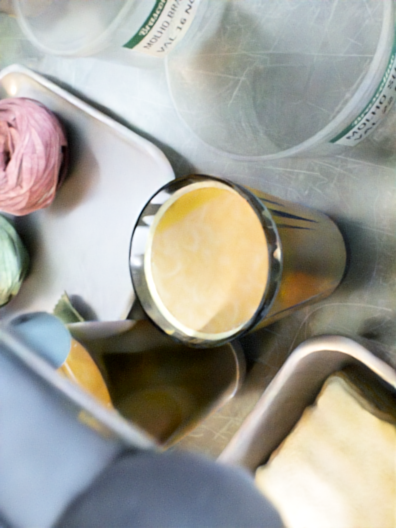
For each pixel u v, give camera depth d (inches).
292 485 11.44
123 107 16.00
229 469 2.03
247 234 8.89
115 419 2.31
